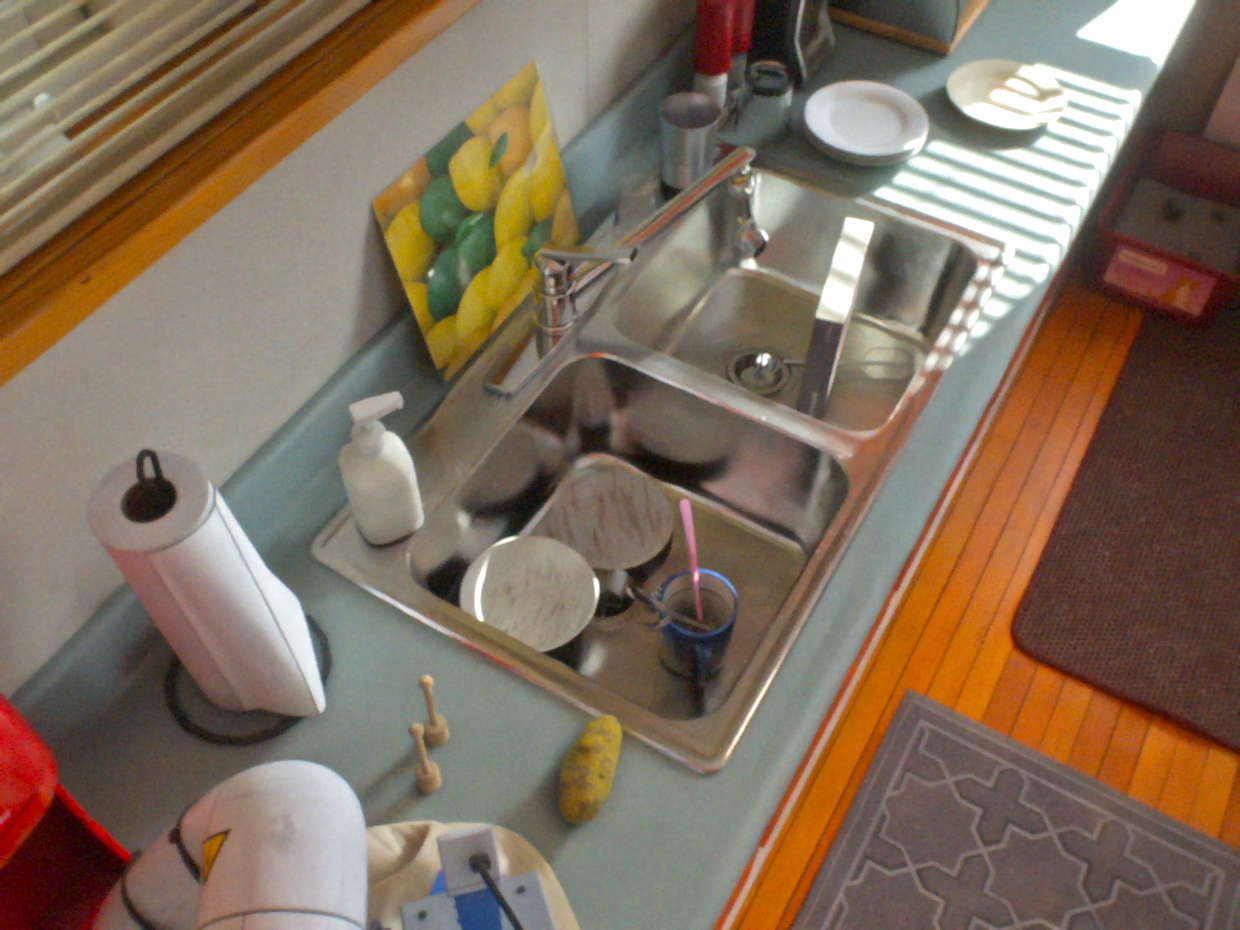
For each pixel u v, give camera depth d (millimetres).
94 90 936
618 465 1464
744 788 1028
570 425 1418
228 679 1008
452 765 1039
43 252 836
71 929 925
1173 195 2789
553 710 1073
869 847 1841
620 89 1531
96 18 807
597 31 1409
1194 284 2472
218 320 1021
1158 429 2383
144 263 866
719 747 1047
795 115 1647
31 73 903
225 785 580
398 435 1275
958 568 2178
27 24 892
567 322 1352
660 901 966
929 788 1903
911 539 1200
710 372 1568
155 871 630
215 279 995
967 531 2230
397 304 1269
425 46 1120
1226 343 2539
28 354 805
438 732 1031
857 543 1192
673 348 1592
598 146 1501
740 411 1299
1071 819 1872
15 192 798
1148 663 2042
